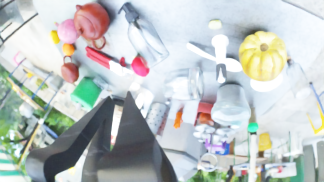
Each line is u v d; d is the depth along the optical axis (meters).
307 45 0.193
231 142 2.100
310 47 0.192
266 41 0.194
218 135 0.444
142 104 0.612
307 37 0.183
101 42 0.385
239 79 0.332
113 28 0.332
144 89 0.500
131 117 0.067
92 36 0.283
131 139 0.052
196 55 0.320
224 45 0.250
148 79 0.450
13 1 0.785
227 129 0.386
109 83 0.562
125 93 0.582
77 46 0.439
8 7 0.880
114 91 0.605
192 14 0.249
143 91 0.514
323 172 0.815
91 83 0.578
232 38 0.258
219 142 0.442
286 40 0.211
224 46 0.247
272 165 1.161
